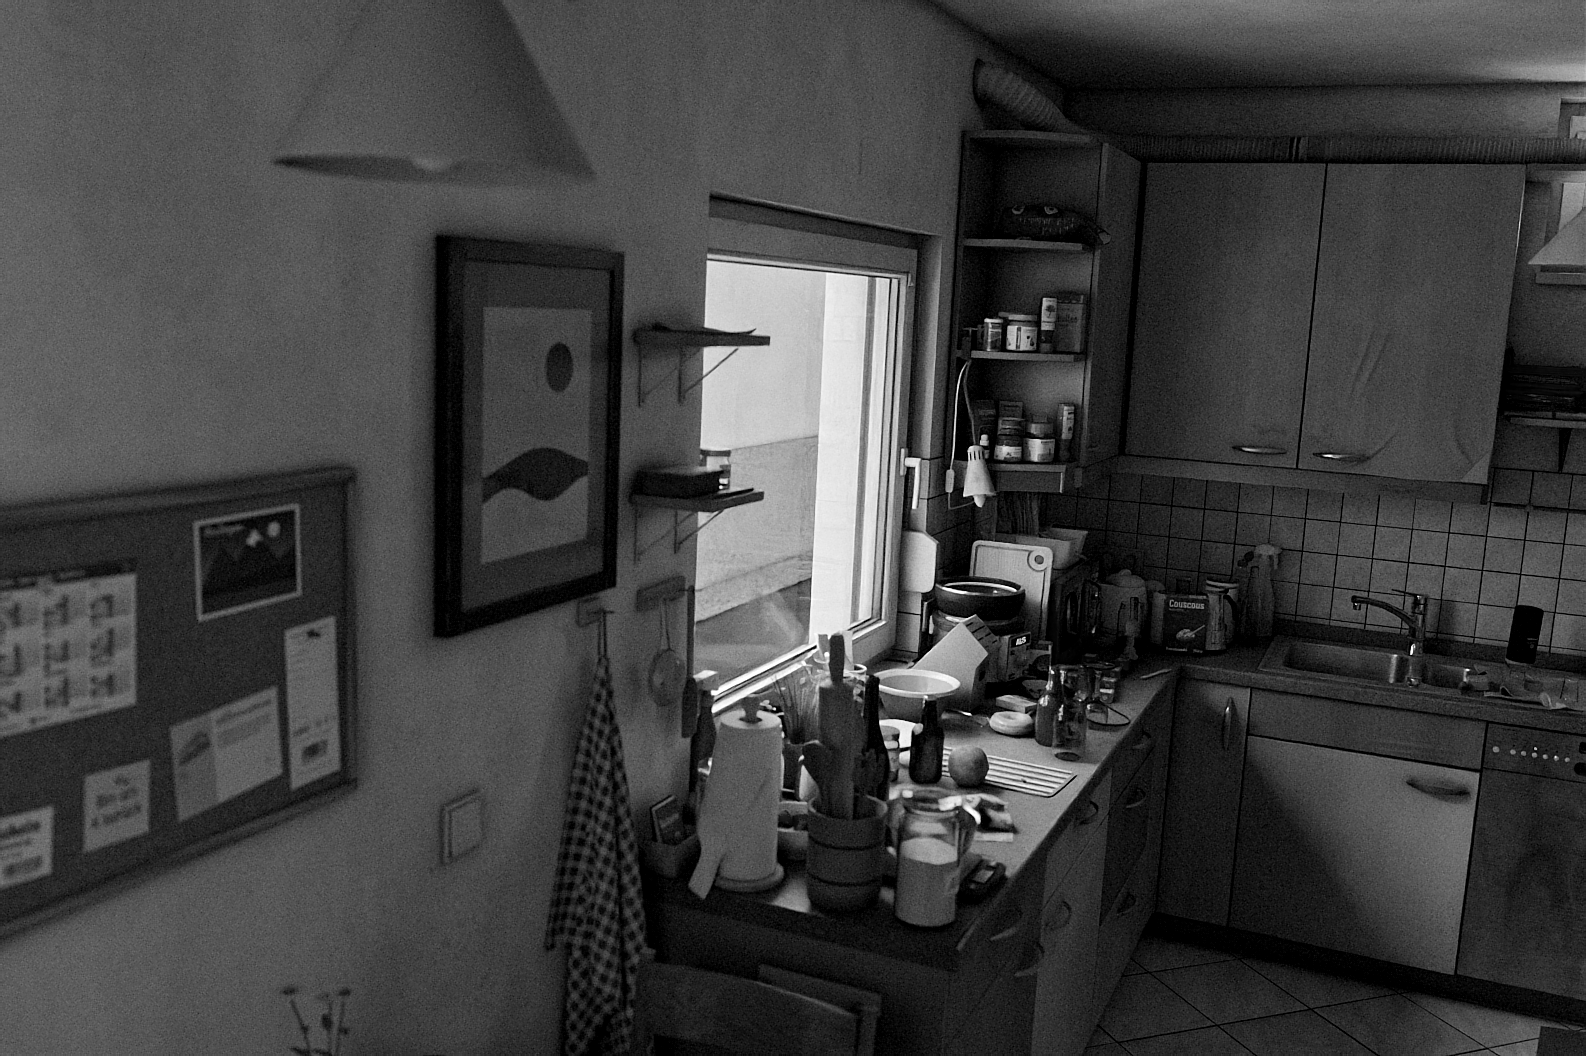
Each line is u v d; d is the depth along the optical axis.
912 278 3.498
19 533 1.268
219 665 1.502
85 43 1.288
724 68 2.409
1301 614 4.393
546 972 2.189
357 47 1.115
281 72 1.507
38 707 1.303
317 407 1.610
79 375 1.320
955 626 3.494
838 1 2.812
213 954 1.550
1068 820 2.765
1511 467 4.101
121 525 1.368
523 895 2.107
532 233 1.954
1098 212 3.721
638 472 2.255
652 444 2.319
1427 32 3.358
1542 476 4.065
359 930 1.772
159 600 1.420
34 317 1.271
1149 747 3.726
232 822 1.542
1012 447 3.667
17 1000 1.327
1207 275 4.079
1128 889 3.658
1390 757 3.802
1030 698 3.524
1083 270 3.754
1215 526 4.468
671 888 2.330
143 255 1.371
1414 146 3.993
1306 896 3.929
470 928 1.991
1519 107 3.978
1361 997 3.856
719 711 2.777
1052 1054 2.967
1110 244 3.834
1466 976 3.844
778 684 2.747
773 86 2.587
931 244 3.554
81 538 1.328
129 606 1.386
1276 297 4.009
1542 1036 2.997
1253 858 3.977
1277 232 3.986
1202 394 4.127
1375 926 3.861
